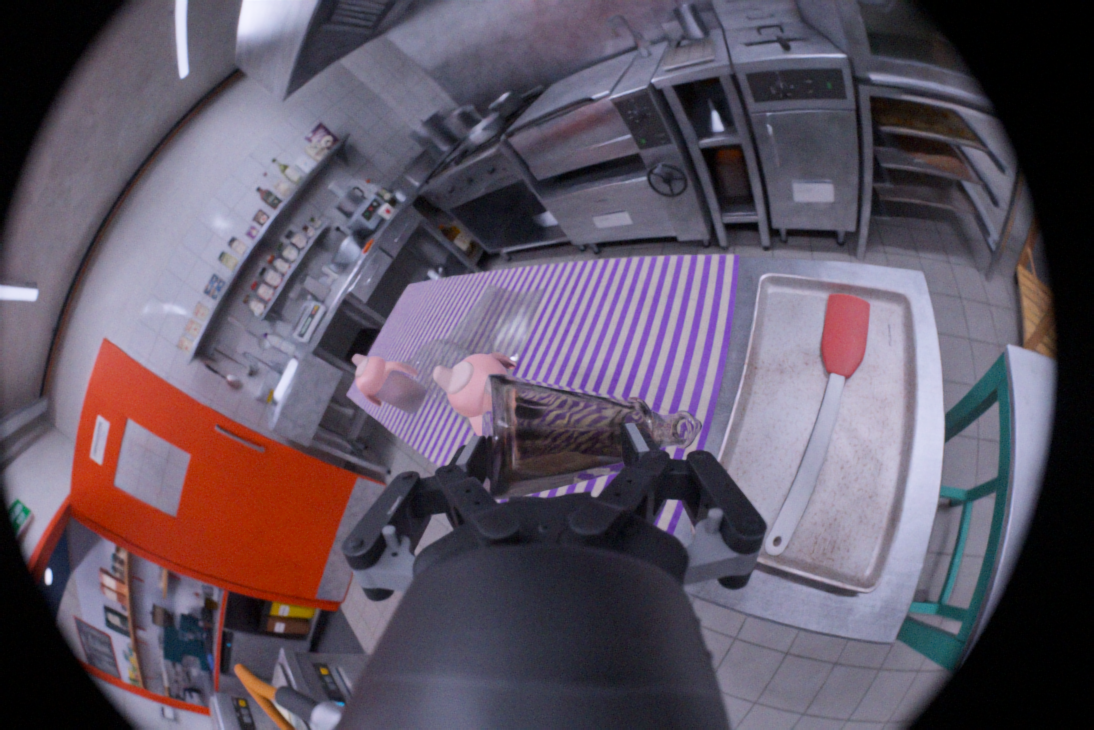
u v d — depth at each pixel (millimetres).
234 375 1700
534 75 1577
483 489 113
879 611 92
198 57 632
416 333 788
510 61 1519
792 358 260
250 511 1332
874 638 79
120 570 690
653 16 930
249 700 337
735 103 703
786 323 279
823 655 384
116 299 942
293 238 1892
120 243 891
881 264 765
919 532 98
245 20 551
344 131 1960
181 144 1053
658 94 829
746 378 278
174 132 936
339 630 1596
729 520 79
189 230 1303
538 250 2313
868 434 176
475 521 90
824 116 520
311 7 575
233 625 1154
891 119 390
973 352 349
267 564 1355
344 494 1802
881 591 101
